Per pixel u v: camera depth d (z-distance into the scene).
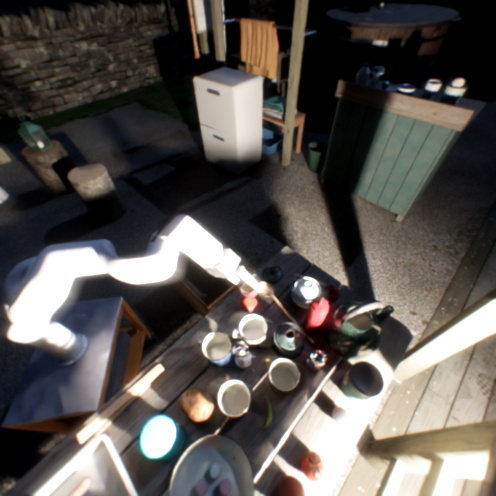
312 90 4.404
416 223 2.244
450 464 0.706
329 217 2.318
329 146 2.341
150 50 4.546
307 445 0.681
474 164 2.818
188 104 4.108
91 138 3.431
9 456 1.270
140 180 2.764
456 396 1.384
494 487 0.468
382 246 2.081
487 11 4.756
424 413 1.335
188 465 0.647
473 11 5.073
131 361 1.330
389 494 0.883
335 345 0.812
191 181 2.726
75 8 3.695
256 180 2.709
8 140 3.427
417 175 1.940
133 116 3.864
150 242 0.627
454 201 2.424
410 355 1.122
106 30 4.019
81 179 2.022
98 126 3.667
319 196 2.515
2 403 1.417
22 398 0.950
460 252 2.022
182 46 4.892
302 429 0.704
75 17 3.715
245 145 2.550
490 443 0.568
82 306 1.189
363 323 0.894
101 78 4.208
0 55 3.416
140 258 0.569
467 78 4.402
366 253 2.038
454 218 2.274
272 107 2.624
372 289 1.823
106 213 2.255
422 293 1.792
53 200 2.575
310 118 3.673
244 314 0.933
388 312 0.804
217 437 0.665
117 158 3.076
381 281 1.865
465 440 0.643
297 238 2.160
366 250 2.058
